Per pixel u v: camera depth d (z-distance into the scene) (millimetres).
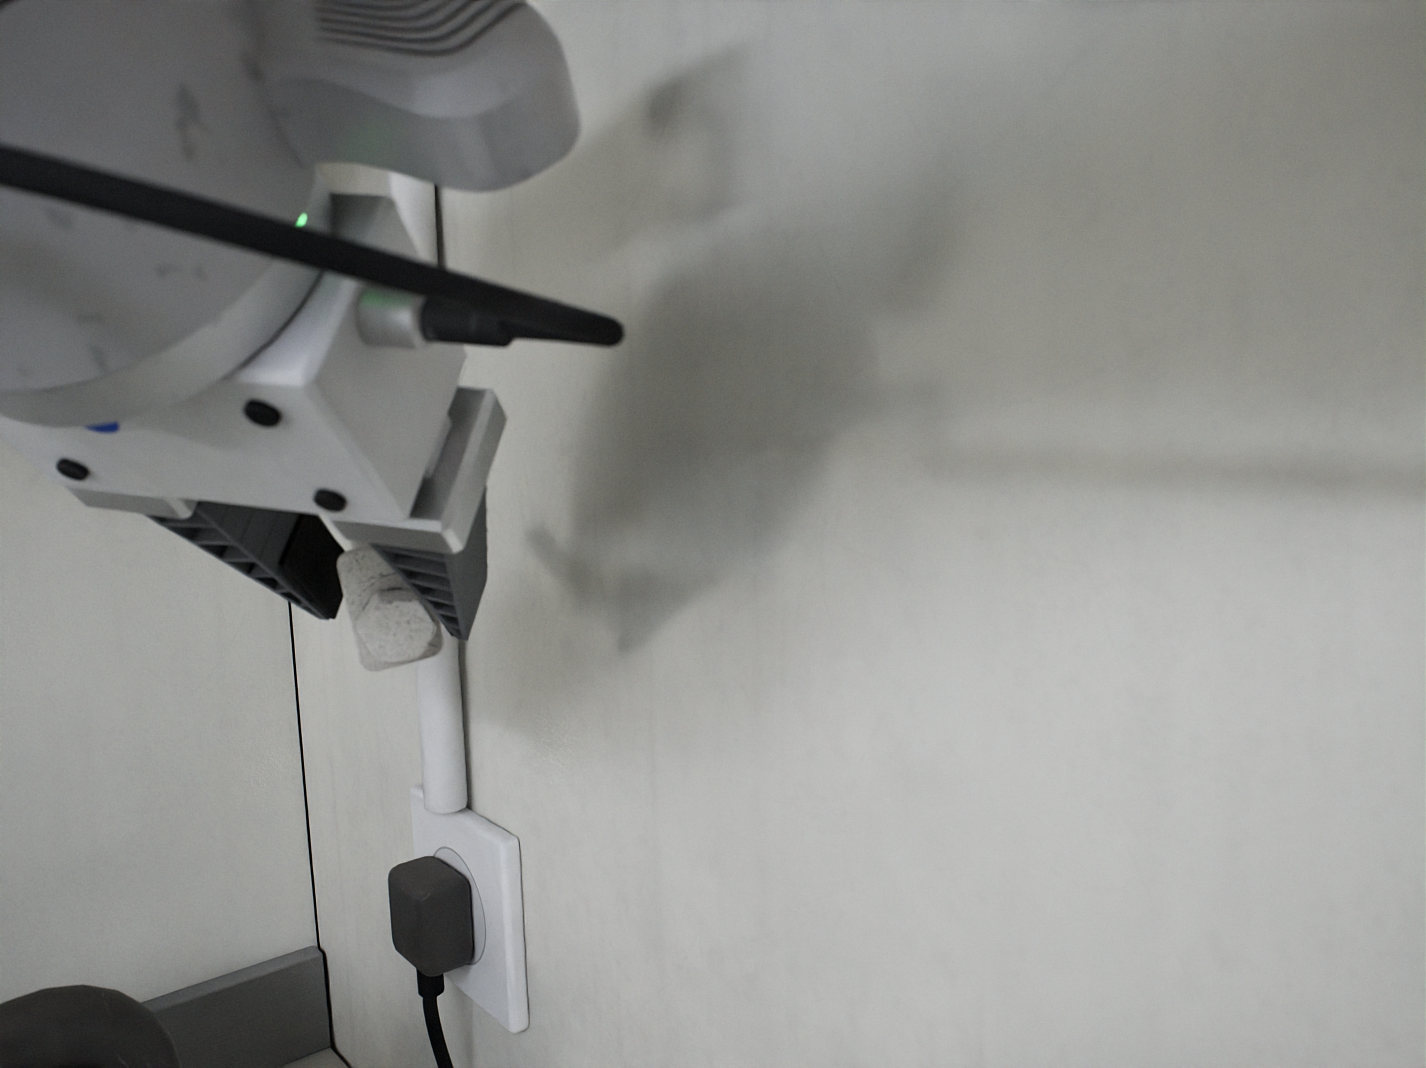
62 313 152
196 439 200
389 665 294
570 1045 428
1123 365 224
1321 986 206
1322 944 205
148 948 580
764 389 305
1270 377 202
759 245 300
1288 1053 212
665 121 325
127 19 137
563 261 373
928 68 252
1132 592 228
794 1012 324
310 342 180
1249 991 217
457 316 186
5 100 130
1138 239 219
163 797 579
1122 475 227
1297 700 204
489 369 418
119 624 557
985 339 249
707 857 348
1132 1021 238
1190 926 226
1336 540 196
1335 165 189
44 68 131
